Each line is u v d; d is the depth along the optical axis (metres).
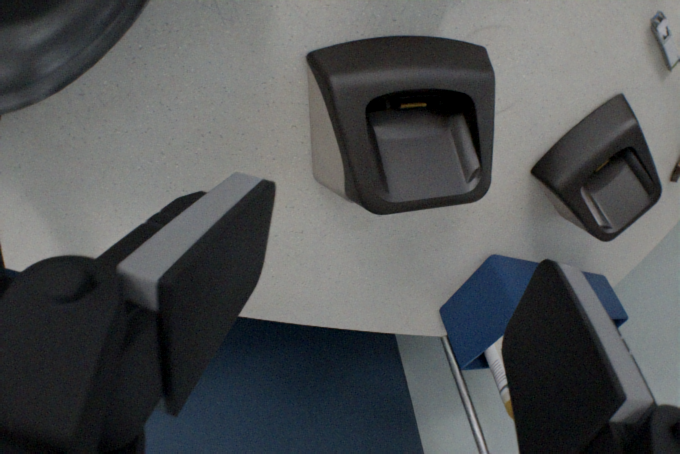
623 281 0.801
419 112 0.208
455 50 0.196
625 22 0.200
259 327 0.753
